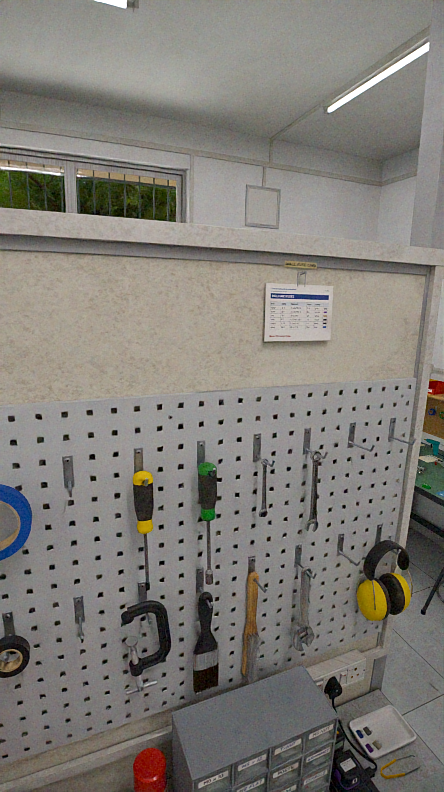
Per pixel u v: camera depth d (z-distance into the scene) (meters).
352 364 0.855
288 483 0.834
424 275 0.879
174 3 1.627
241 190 3.037
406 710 1.845
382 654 1.089
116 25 1.770
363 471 0.908
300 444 0.824
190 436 0.727
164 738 0.859
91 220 0.590
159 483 0.723
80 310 0.629
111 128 2.619
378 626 1.052
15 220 0.553
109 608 0.739
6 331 0.596
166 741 0.886
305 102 2.458
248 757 0.719
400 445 0.936
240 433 0.765
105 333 0.651
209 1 1.612
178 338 0.699
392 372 0.903
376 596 0.921
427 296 0.890
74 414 0.641
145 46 1.926
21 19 1.726
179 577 0.805
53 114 2.480
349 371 0.856
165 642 0.748
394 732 1.006
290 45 1.894
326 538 0.909
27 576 0.668
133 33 1.827
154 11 1.677
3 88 2.333
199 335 0.712
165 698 0.834
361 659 1.028
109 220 0.599
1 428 0.605
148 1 1.617
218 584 0.845
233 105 2.524
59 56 2.012
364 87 2.108
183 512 0.754
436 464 2.789
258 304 0.743
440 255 0.858
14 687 0.701
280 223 3.214
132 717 0.813
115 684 0.780
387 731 1.008
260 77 2.188
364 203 3.469
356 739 0.991
